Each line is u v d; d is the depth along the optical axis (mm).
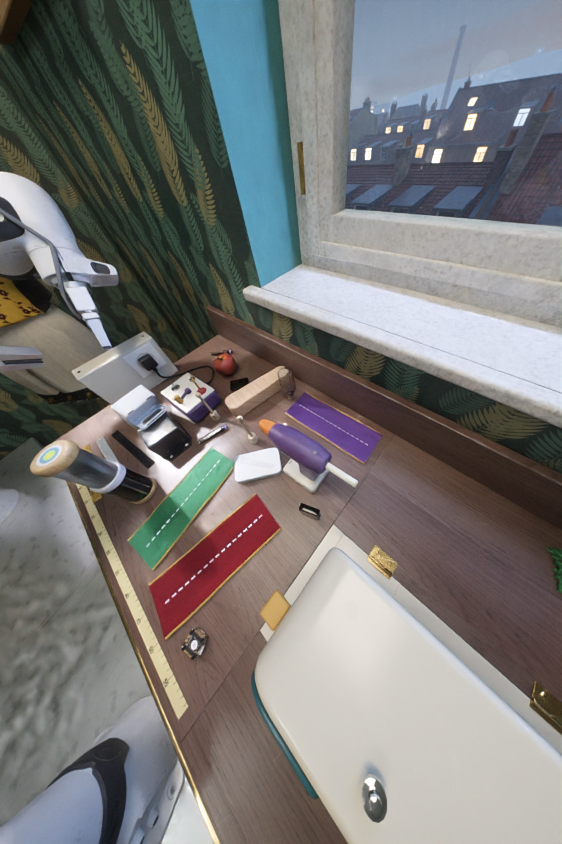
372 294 447
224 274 584
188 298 874
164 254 744
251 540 400
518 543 359
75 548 575
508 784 131
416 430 437
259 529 409
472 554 357
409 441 478
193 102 322
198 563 387
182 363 736
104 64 378
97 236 1016
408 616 180
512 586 329
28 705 416
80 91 465
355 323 392
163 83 332
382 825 128
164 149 422
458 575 344
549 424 299
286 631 188
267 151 383
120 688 417
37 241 398
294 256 548
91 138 560
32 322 654
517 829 122
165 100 349
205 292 734
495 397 292
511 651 292
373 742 145
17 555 580
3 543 603
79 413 1319
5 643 475
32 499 672
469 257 347
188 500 456
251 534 406
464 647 298
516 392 273
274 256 504
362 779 137
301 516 418
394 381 439
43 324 673
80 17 345
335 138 362
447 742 142
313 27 287
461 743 141
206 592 361
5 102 708
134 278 1197
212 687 301
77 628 477
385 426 500
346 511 415
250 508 433
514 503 393
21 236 386
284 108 369
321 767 141
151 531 427
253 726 278
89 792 265
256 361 701
